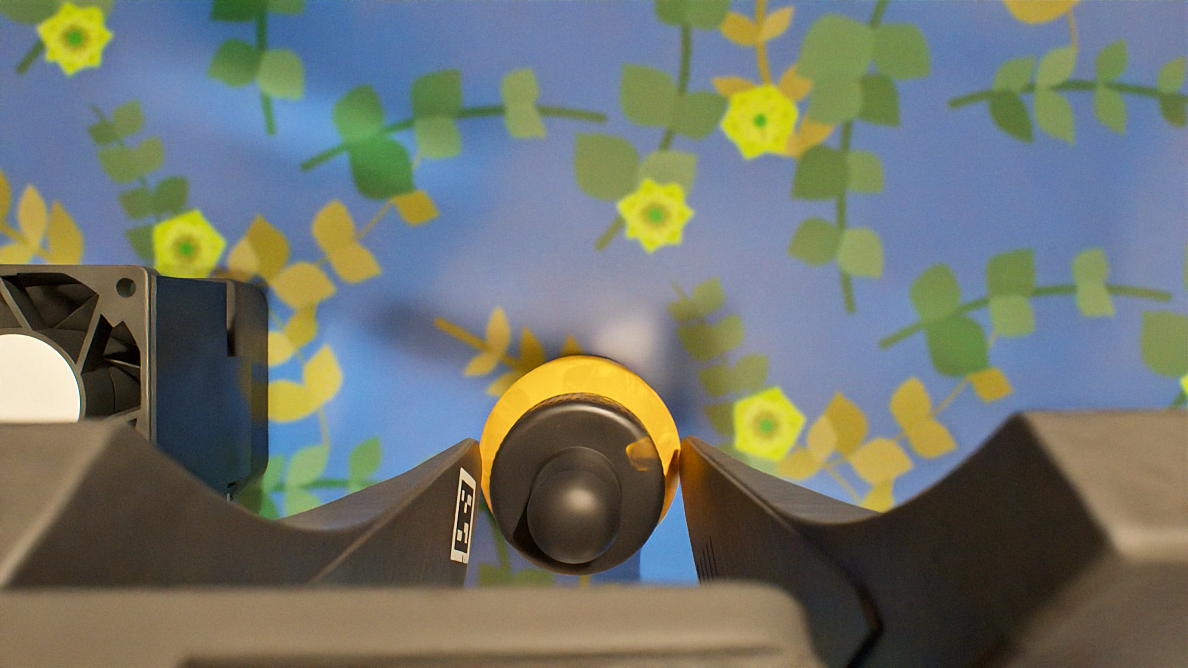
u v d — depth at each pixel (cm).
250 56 19.0
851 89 19.2
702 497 12.9
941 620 5.1
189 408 14.9
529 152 19.1
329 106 19.0
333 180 19.1
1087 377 19.4
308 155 19.0
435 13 19.0
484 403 19.2
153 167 19.0
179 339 14.6
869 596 6.3
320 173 19.0
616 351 19.2
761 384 19.3
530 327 19.2
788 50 19.2
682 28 19.1
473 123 19.1
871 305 19.3
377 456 19.2
